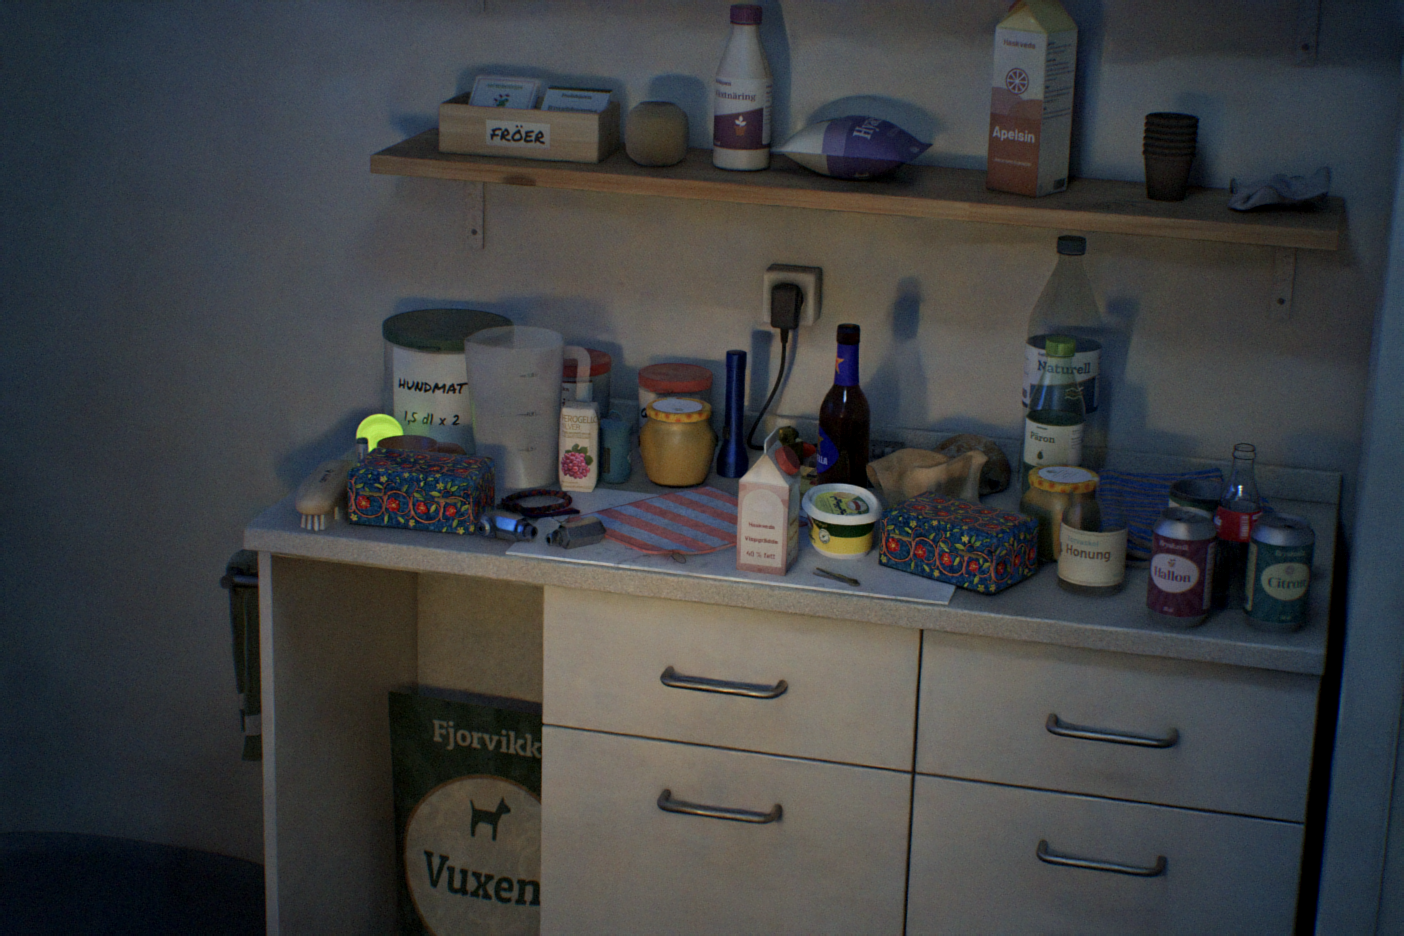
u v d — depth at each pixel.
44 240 3.495
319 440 3.475
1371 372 2.857
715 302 3.283
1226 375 3.146
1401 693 2.585
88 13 3.387
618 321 3.322
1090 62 3.083
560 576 2.853
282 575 3.018
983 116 3.133
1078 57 3.085
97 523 3.596
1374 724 2.605
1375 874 2.648
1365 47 3.000
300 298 3.425
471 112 3.114
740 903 2.929
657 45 3.209
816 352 3.268
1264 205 2.986
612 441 3.111
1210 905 2.788
